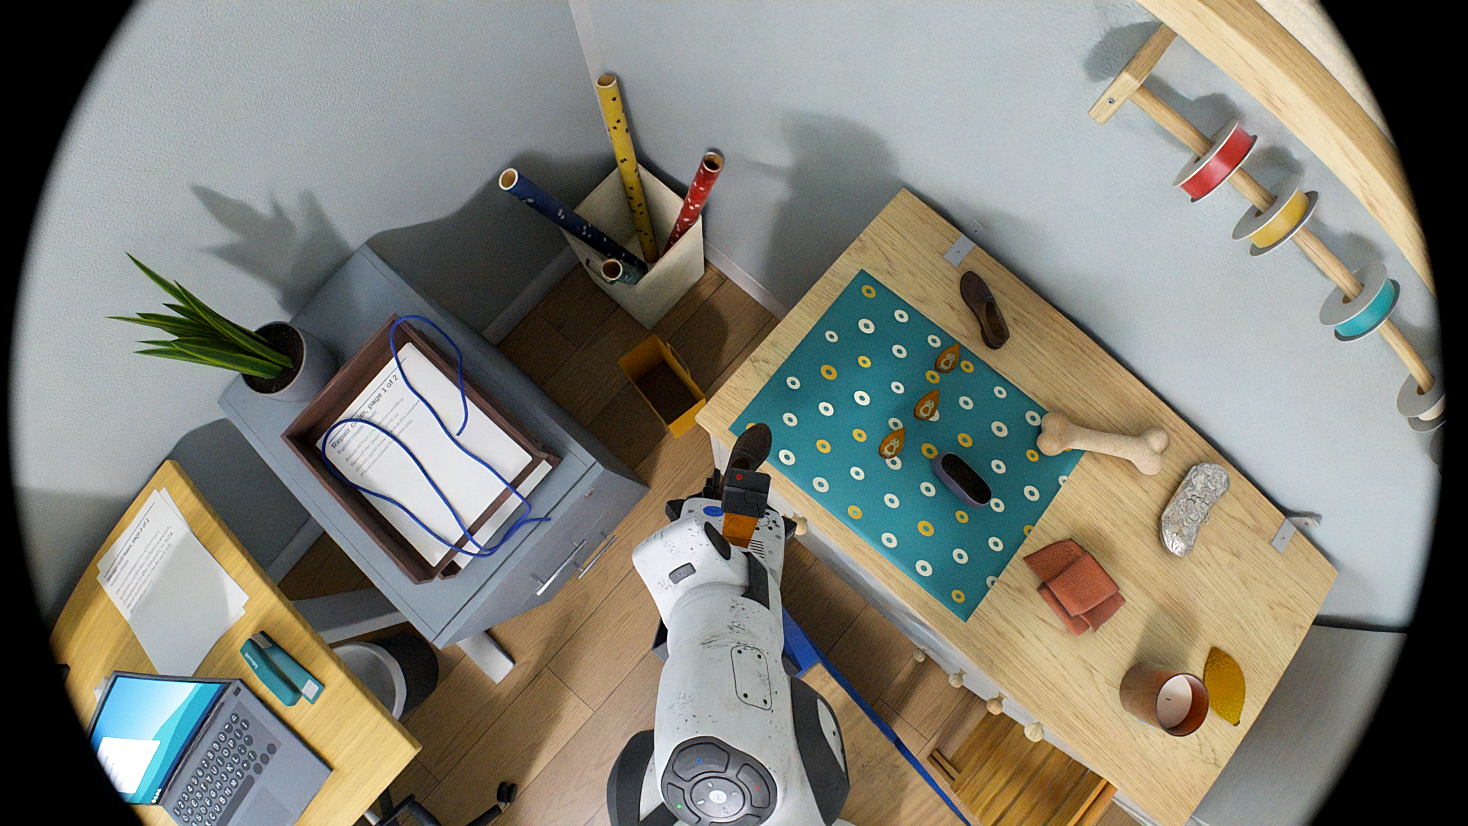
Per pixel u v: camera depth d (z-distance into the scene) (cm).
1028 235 81.5
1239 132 44.4
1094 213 70.0
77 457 85.4
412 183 111.7
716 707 35.9
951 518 81.3
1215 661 77.2
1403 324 48.1
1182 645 78.2
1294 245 53.0
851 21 73.2
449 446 93.3
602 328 179.7
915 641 150.2
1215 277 63.6
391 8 83.0
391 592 98.7
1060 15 53.6
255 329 103.6
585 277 182.5
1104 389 84.6
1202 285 65.8
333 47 80.1
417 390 94.9
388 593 98.6
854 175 99.7
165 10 57.1
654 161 155.9
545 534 101.4
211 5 61.9
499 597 106.7
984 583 79.8
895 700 161.3
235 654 92.7
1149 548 80.6
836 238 120.8
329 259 107.6
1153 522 81.2
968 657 78.2
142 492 97.4
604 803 156.3
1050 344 85.7
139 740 78.4
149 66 60.2
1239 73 25.6
